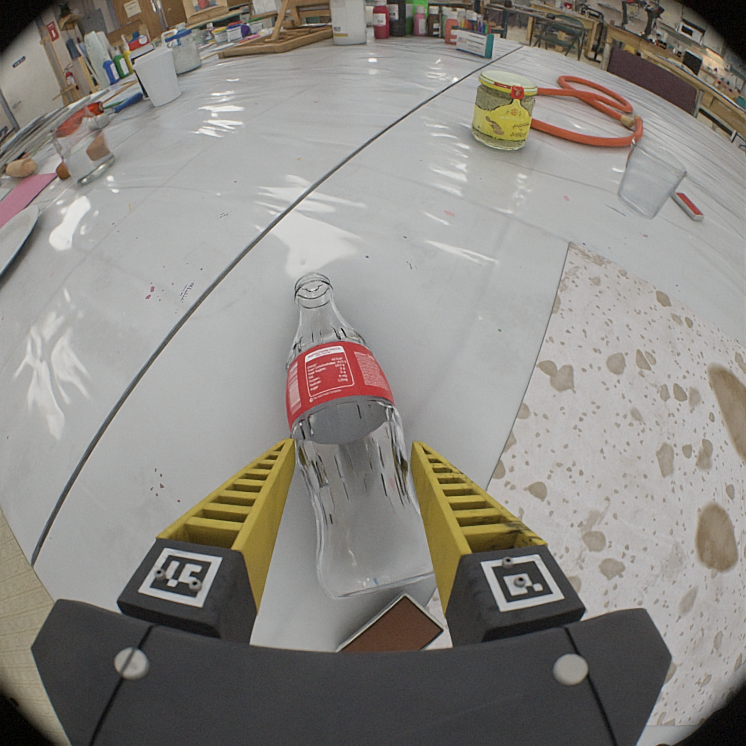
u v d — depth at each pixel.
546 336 0.212
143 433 0.195
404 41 0.638
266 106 0.421
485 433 0.187
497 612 0.055
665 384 0.191
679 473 0.162
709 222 0.284
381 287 0.236
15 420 0.202
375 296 0.232
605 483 0.167
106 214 0.322
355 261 0.248
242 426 0.195
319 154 0.327
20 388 0.217
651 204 0.289
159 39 1.650
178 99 0.524
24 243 0.335
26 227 0.351
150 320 0.236
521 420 0.188
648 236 0.262
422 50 0.577
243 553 0.071
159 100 0.510
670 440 0.173
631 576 0.140
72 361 0.225
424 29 0.667
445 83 0.442
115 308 0.246
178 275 0.256
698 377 0.191
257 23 0.873
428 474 0.116
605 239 0.256
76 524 0.166
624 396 0.189
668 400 0.185
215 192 0.309
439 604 0.147
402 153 0.321
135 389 0.210
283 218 0.277
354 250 0.254
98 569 0.154
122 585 0.151
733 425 0.170
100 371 0.218
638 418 0.182
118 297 0.252
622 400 0.188
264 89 0.470
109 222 0.311
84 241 0.302
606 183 0.302
